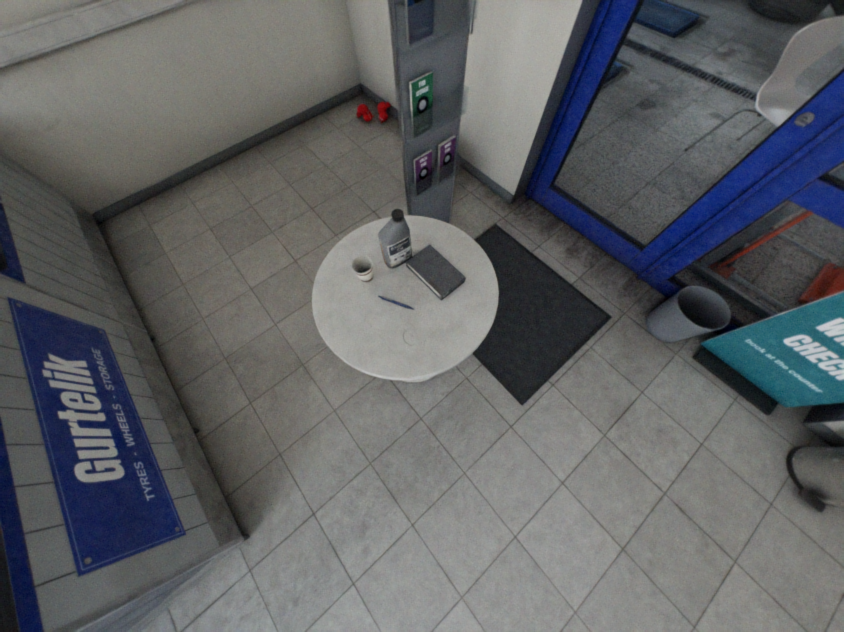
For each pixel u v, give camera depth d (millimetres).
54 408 958
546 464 1435
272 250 2024
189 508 1147
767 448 1438
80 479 883
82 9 1480
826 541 1282
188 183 2322
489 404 1560
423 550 1308
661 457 1434
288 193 2246
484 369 1639
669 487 1381
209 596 1262
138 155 2047
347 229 2083
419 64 1040
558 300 1798
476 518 1352
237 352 1721
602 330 1715
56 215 1713
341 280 1048
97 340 1324
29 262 1292
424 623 1207
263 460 1478
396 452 1476
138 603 869
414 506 1378
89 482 899
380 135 2500
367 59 2414
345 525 1355
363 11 2115
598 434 1485
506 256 1944
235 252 2026
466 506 1372
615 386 1581
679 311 1469
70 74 1624
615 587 1238
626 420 1508
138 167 2092
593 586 1241
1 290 1084
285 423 1549
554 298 1805
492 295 1006
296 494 1412
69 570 728
